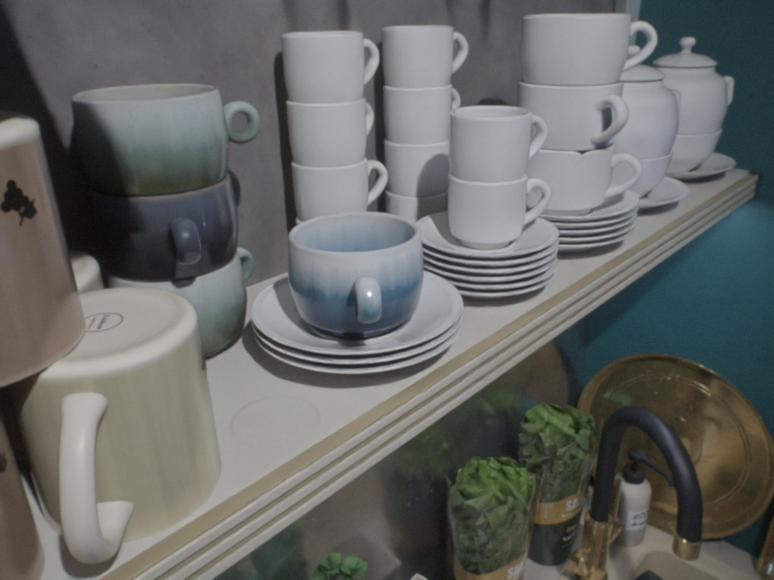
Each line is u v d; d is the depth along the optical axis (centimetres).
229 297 42.8
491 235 50.0
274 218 55.8
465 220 50.1
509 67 75.5
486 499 82.8
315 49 46.5
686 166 83.1
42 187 24.8
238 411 38.6
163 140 36.6
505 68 75.0
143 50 43.7
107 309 30.7
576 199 58.4
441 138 57.9
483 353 44.5
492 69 73.2
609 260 59.5
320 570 70.1
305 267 40.0
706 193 78.6
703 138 80.1
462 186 49.3
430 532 90.7
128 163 36.7
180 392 28.7
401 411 38.9
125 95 42.5
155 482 28.9
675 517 110.8
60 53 40.0
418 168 58.0
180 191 38.5
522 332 47.8
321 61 46.8
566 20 52.5
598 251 61.5
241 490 32.3
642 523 104.7
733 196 80.5
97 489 28.0
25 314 24.4
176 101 36.5
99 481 27.8
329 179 50.3
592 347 114.4
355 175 51.1
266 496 32.1
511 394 98.0
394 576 86.6
